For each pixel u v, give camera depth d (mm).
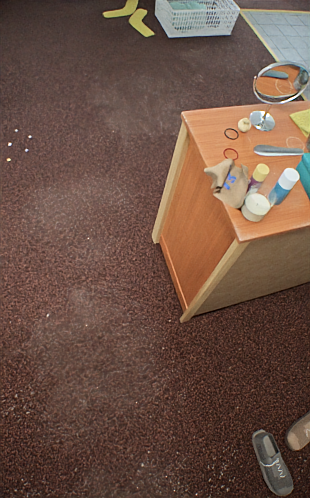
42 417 1403
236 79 2491
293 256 1266
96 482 1314
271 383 1571
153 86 2348
